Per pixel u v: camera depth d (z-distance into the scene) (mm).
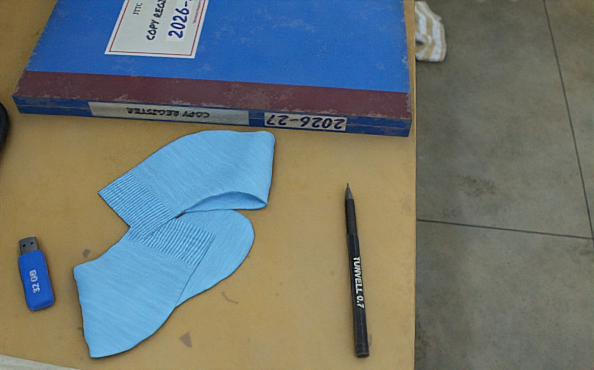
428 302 1230
